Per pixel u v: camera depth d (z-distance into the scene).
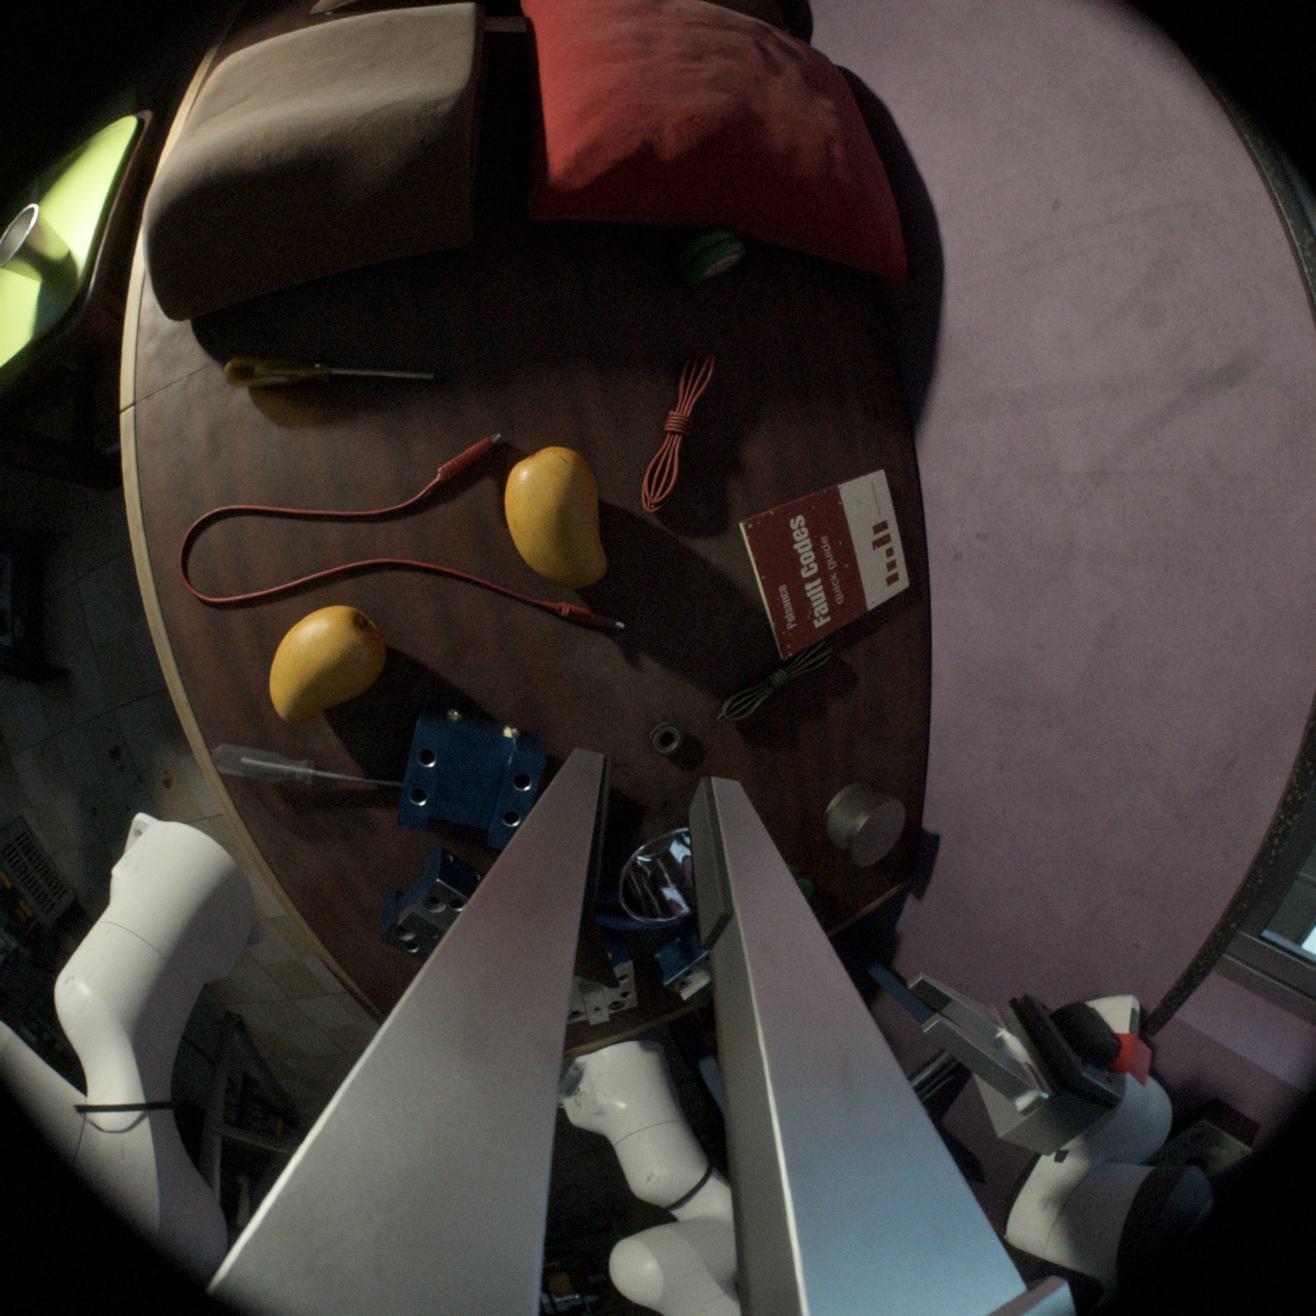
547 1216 1.472
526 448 0.343
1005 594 0.440
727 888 0.061
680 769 0.451
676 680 0.431
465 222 0.239
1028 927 0.449
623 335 0.350
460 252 0.281
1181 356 0.170
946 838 0.602
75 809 0.473
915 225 0.349
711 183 0.254
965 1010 0.185
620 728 0.419
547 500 0.300
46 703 0.423
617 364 0.354
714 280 0.366
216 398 0.230
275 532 0.278
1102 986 0.315
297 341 0.249
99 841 0.511
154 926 0.169
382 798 0.348
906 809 0.619
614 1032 0.503
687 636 0.427
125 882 0.177
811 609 0.464
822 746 0.518
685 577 0.415
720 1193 0.292
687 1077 1.400
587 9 0.145
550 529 0.308
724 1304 0.132
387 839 0.354
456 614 0.348
